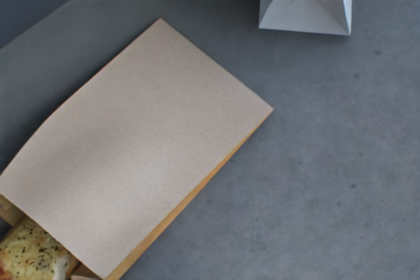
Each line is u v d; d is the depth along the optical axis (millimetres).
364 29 1121
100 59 1112
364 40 1117
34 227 1017
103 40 1119
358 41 1117
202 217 1058
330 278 1037
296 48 1115
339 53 1113
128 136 1045
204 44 1117
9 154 1080
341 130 1086
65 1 1130
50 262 1008
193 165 1049
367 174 1071
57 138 1044
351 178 1070
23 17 1096
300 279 1037
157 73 1090
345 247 1047
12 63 1112
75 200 1004
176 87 1086
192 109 1077
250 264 1042
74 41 1119
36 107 1096
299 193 1065
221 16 1127
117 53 1114
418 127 1086
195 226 1055
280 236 1051
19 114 1093
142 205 1022
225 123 1074
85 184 1011
